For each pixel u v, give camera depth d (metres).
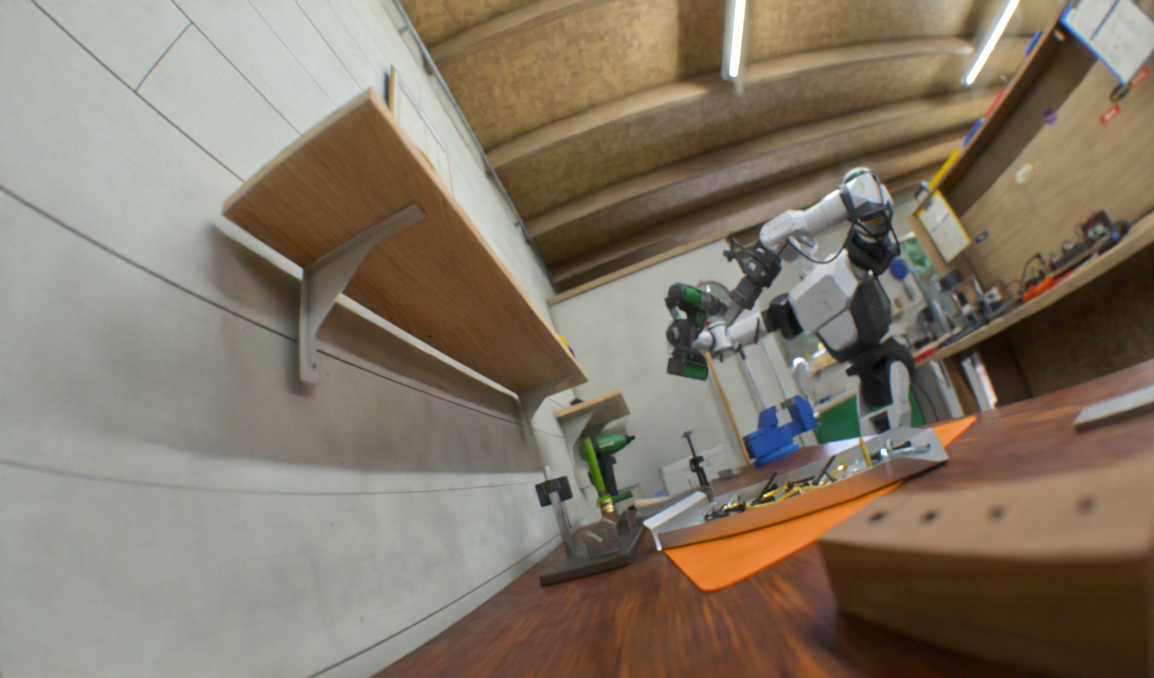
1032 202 0.910
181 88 0.200
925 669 0.072
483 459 0.666
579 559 0.520
